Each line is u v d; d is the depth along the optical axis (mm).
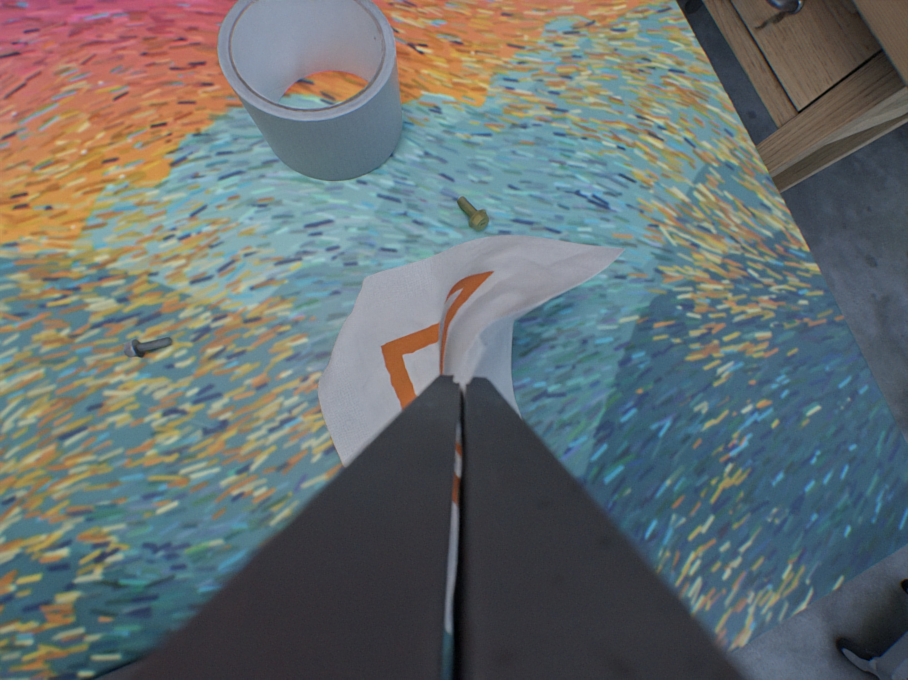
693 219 290
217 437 229
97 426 223
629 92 304
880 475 271
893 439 277
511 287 143
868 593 1112
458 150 279
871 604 1108
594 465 250
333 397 231
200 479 224
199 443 227
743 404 269
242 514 223
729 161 303
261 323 243
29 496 213
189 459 225
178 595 213
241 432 231
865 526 263
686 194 293
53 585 207
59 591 207
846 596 1104
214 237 249
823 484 265
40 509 212
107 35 265
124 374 229
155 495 220
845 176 1366
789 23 502
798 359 280
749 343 277
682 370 268
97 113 255
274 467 230
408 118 279
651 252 281
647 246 282
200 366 235
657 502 251
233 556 219
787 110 550
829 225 1320
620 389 261
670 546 247
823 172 1357
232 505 224
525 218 275
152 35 269
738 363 274
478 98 288
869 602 1108
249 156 261
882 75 438
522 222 274
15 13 261
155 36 269
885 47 397
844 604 1099
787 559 253
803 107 526
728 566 248
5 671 198
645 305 274
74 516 214
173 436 226
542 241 199
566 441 251
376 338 241
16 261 233
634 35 314
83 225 241
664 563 244
